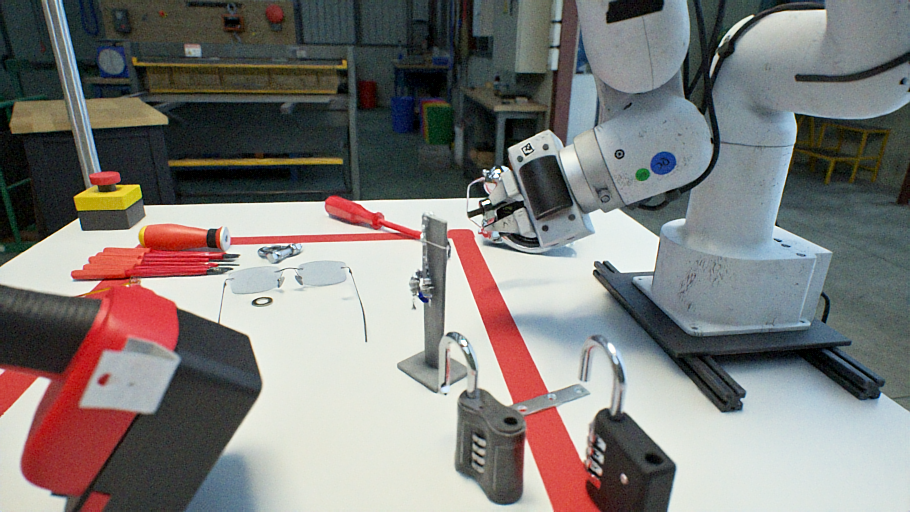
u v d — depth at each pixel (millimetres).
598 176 469
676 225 584
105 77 4348
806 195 4695
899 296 2824
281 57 3327
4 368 275
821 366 507
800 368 514
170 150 3352
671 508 357
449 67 7084
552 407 452
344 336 552
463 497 362
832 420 444
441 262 448
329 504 354
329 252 765
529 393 469
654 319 544
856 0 346
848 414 451
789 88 430
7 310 267
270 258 720
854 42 362
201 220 884
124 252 716
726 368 512
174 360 272
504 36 3740
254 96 3150
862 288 2909
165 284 657
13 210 3074
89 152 891
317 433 417
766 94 456
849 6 350
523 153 511
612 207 491
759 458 401
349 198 4320
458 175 5120
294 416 435
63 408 274
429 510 351
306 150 3481
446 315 598
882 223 3991
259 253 739
